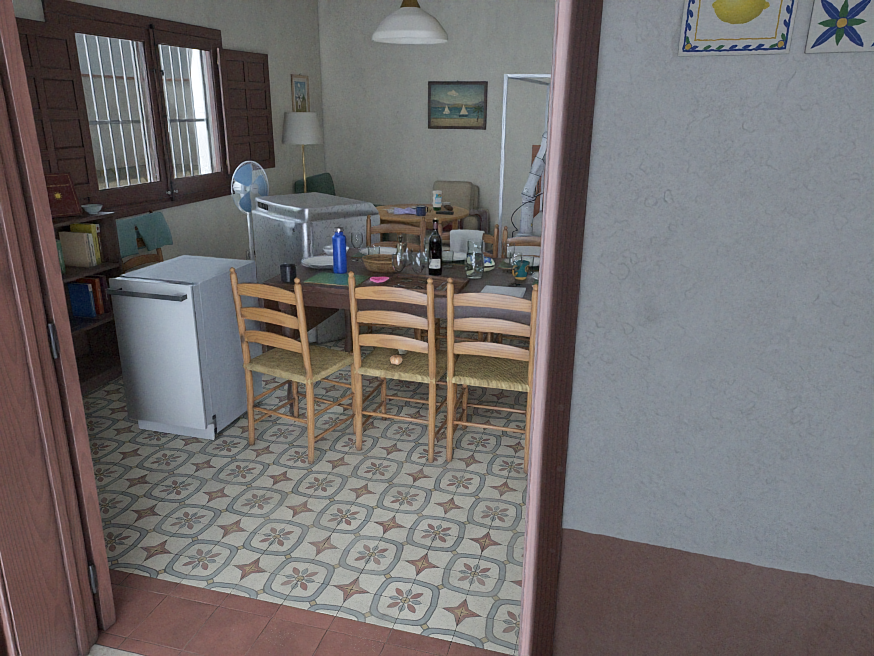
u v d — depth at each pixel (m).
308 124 6.113
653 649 1.349
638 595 1.323
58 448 1.946
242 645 2.162
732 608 1.277
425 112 7.059
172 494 2.980
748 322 1.118
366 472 3.162
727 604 1.277
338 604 2.335
